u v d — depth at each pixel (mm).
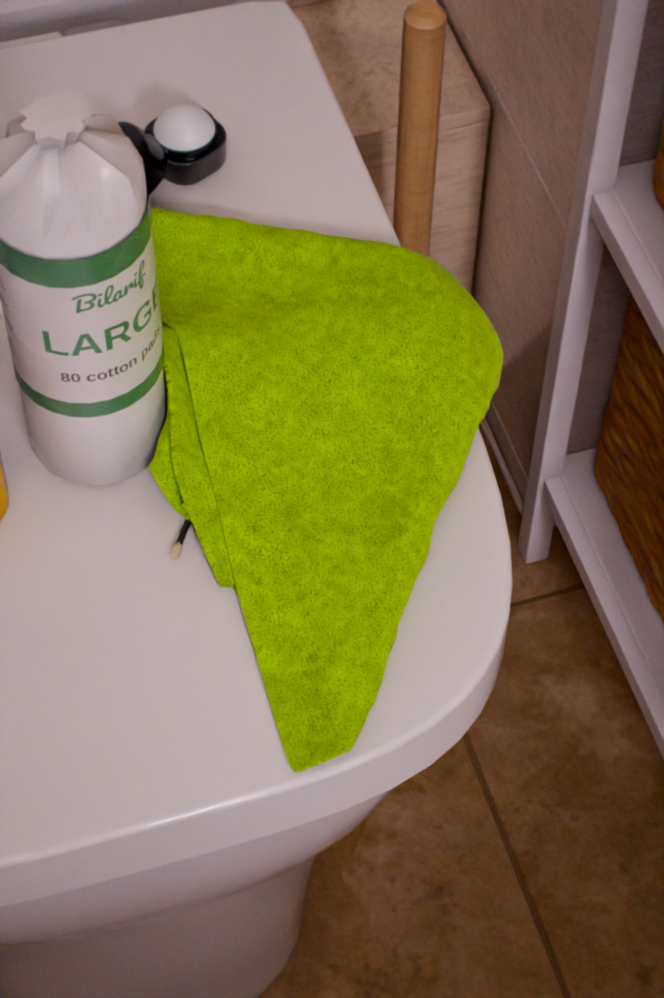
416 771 759
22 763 721
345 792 739
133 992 1037
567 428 1213
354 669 736
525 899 1188
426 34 1017
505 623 763
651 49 1010
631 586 1202
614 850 1207
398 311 827
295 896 1035
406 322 823
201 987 1070
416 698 740
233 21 963
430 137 1080
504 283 1280
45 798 713
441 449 789
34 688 739
